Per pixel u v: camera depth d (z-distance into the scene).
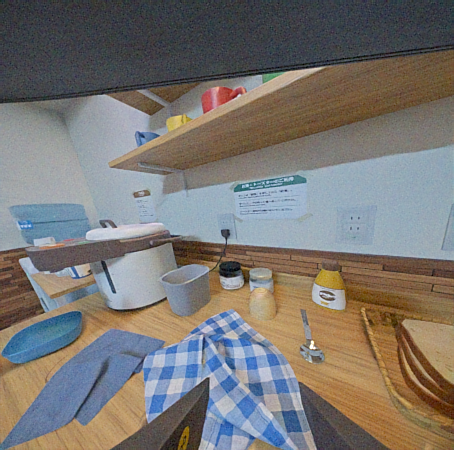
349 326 0.304
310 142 0.363
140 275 0.380
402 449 0.153
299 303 0.384
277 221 0.458
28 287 0.868
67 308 0.438
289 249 0.450
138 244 0.366
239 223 0.527
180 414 0.054
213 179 0.530
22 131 0.839
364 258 0.362
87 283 0.513
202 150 0.401
